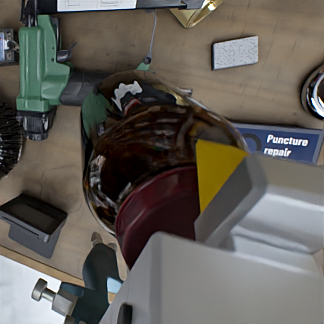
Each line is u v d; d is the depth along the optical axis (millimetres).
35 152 423
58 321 660
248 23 309
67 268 435
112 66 366
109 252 259
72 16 373
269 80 311
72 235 423
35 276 663
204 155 85
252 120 322
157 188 96
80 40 375
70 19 375
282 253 52
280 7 298
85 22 369
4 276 695
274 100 312
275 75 308
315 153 286
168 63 343
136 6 283
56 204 424
